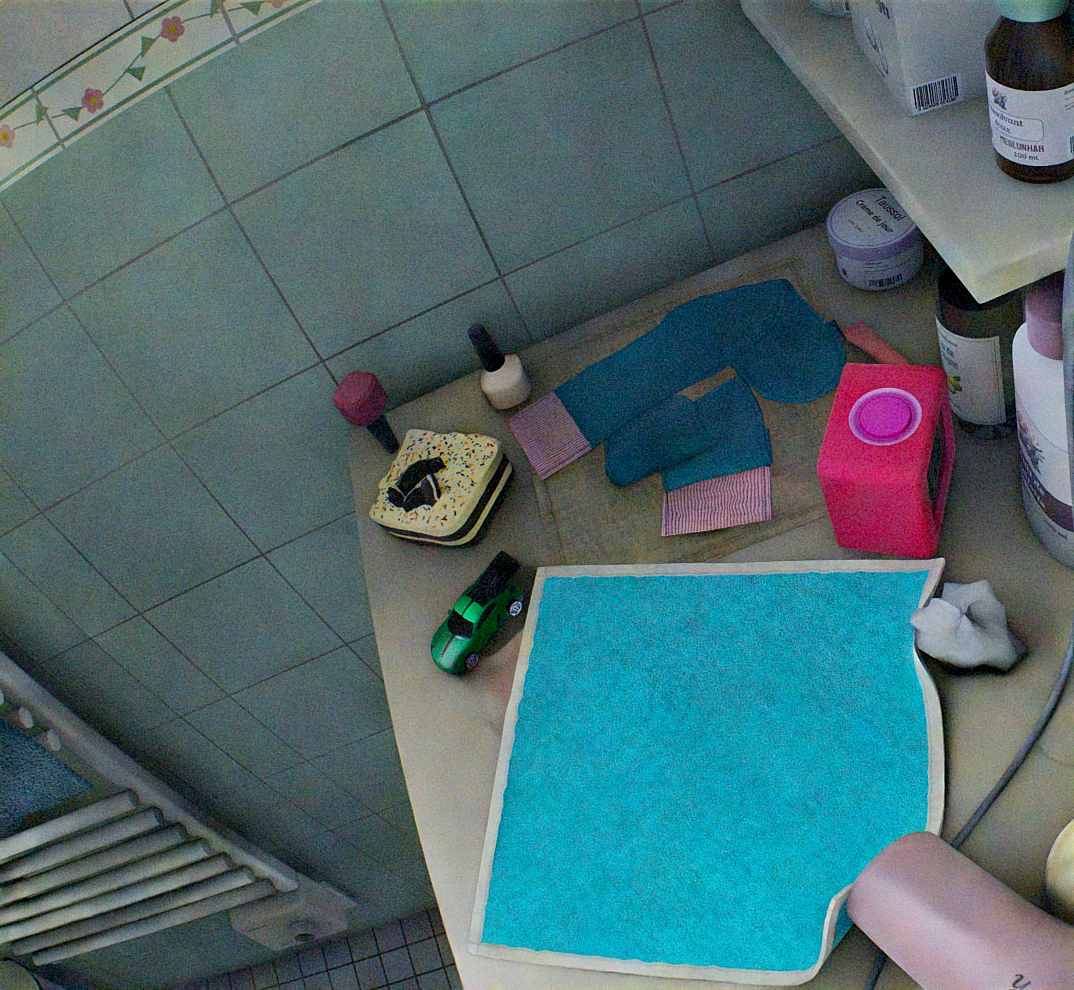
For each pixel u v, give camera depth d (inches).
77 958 41.16
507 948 19.27
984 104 21.79
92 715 31.76
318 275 26.56
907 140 21.26
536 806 21.46
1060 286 20.02
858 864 20.11
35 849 34.48
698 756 22.01
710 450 27.03
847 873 20.00
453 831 21.22
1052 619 23.37
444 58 24.54
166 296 24.40
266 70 22.26
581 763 22.08
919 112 21.74
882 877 17.68
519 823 21.21
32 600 27.43
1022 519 25.16
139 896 34.91
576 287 30.96
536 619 24.64
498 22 24.62
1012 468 26.14
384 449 28.63
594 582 25.16
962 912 16.92
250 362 27.06
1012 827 20.36
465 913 19.90
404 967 49.00
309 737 38.16
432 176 26.48
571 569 25.46
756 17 25.78
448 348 30.18
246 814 39.52
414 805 21.68
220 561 30.74
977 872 17.88
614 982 18.80
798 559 25.16
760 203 31.99
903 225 29.78
